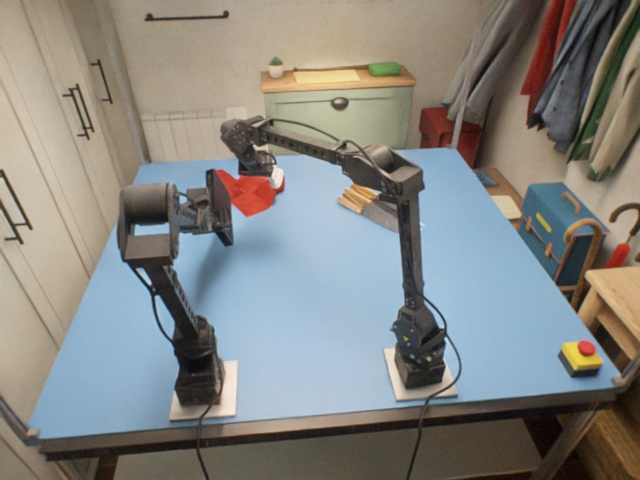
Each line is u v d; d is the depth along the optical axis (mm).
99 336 1222
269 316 1275
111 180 2096
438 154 2032
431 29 2497
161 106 2597
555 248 1749
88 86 1893
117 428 1013
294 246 1521
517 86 2332
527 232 1970
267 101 2361
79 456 1000
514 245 1516
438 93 2740
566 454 1328
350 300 1321
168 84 2523
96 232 1876
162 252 692
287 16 2372
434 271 1417
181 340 954
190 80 2523
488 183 2408
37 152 1435
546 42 1892
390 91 2403
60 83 1632
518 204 2280
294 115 2435
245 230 1595
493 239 1542
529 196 1917
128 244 698
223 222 1295
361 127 2525
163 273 731
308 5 2350
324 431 1028
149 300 1328
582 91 1741
